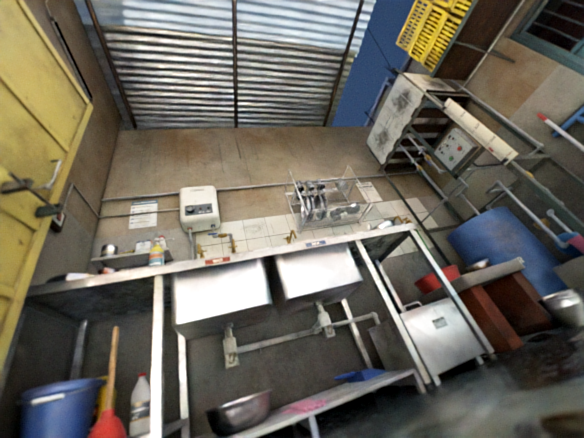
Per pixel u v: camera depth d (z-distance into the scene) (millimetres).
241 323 1371
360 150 3112
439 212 2625
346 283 1315
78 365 1259
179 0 2015
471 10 1768
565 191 1722
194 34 2238
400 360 1262
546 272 1569
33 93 1105
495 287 1598
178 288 1145
